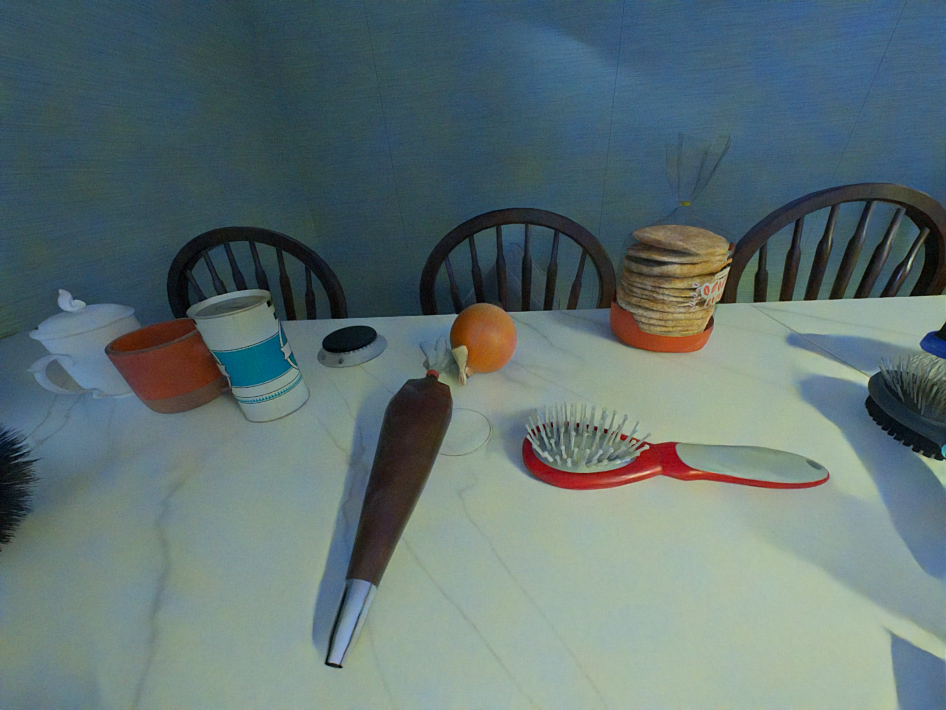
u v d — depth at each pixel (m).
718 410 0.318
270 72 1.334
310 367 0.443
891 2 1.120
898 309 0.463
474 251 0.796
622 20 1.187
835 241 1.504
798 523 0.221
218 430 0.346
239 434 0.338
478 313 0.361
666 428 0.303
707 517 0.229
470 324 0.357
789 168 1.376
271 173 1.341
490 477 0.270
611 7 1.172
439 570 0.212
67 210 0.714
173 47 0.954
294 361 0.360
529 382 0.379
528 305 0.827
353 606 0.181
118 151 0.811
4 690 0.176
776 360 0.381
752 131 1.323
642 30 1.197
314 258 0.838
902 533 0.211
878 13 1.135
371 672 0.171
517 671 0.168
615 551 0.214
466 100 1.336
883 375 0.288
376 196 1.542
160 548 0.238
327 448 0.312
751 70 1.231
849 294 1.619
